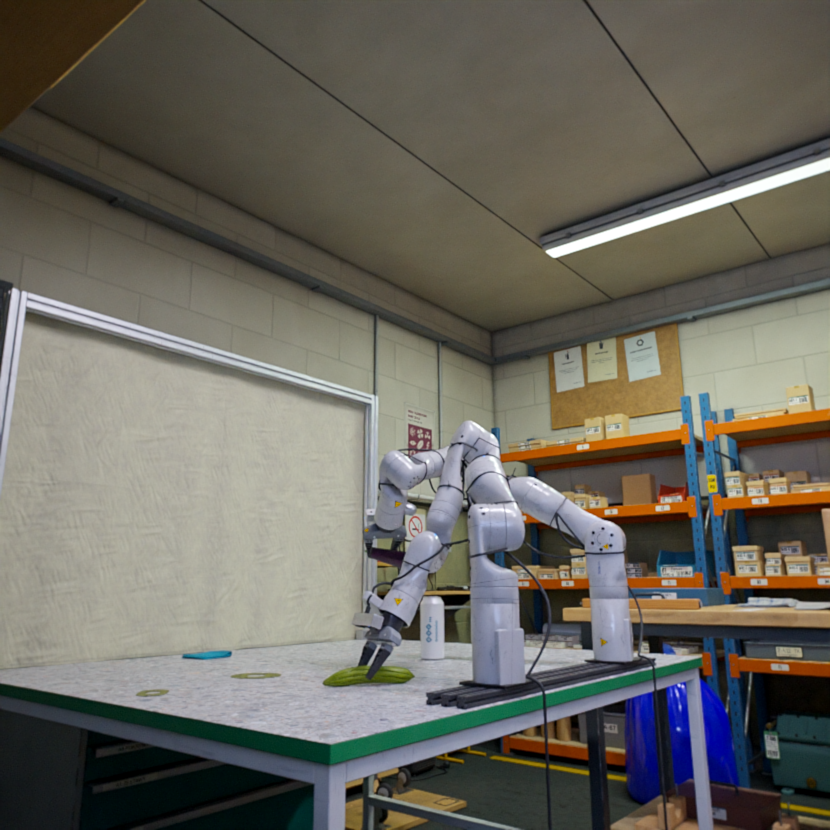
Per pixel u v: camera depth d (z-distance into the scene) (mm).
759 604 2550
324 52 2618
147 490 2214
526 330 5313
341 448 2899
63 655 1930
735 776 3245
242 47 2592
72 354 2087
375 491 2945
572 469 4871
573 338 5050
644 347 4685
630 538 4530
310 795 2590
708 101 2894
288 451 2681
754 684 3892
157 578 2195
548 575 4340
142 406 2241
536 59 2659
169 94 2837
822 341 4035
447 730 1114
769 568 3575
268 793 2416
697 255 4242
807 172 3208
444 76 2745
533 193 3564
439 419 4790
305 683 1515
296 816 2528
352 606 2812
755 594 4018
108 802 2029
